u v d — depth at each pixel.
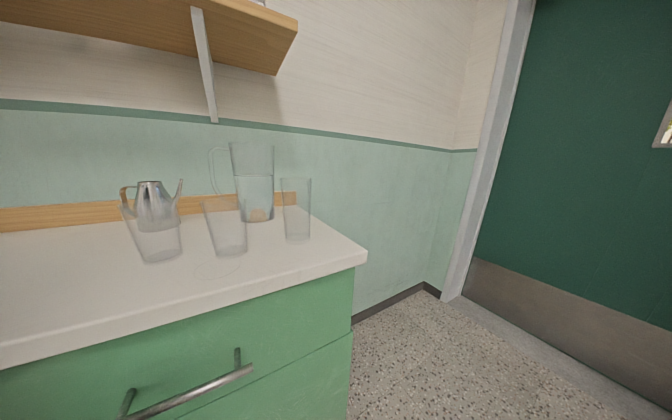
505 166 1.131
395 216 1.111
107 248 0.310
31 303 0.176
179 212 0.527
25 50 0.327
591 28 0.766
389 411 0.742
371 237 1.050
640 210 0.725
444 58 0.966
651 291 0.716
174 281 0.230
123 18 0.317
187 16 0.324
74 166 0.415
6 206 0.368
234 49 0.431
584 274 0.888
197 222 0.471
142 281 0.226
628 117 0.721
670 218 0.663
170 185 0.528
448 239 1.319
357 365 0.928
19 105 0.343
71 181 0.418
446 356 0.979
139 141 0.467
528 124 1.011
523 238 1.093
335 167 0.804
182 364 0.227
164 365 0.215
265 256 0.305
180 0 0.288
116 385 0.192
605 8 0.722
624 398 0.754
